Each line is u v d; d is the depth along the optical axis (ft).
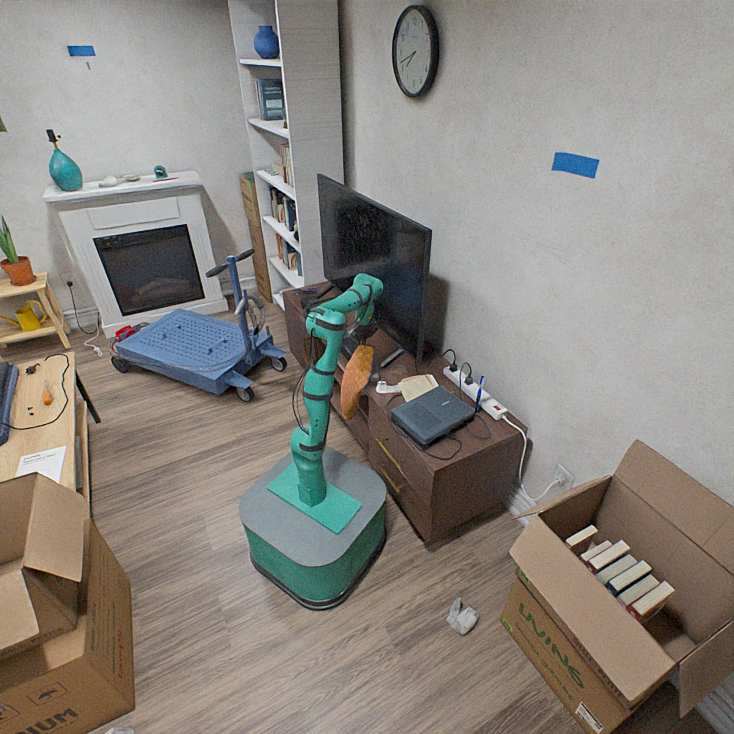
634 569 3.858
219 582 5.532
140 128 9.202
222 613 5.228
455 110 5.134
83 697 3.964
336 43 6.756
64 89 8.332
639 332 3.918
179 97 9.245
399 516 6.293
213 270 6.990
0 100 8.000
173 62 8.898
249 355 8.422
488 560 5.747
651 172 3.449
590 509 4.562
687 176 3.239
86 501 5.876
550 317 4.769
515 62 4.243
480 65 4.625
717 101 2.957
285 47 6.463
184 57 8.940
